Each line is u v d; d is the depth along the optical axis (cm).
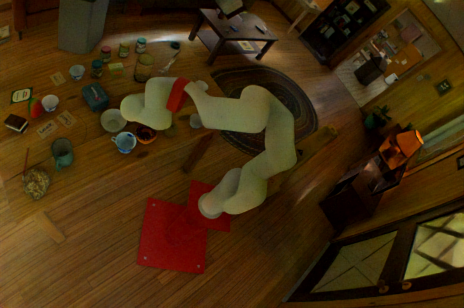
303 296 183.2
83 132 85.0
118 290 131.2
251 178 77.0
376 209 246.5
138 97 57.4
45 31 148.1
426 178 219.0
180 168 187.5
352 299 135.9
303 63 384.7
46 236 115.7
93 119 89.3
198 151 163.5
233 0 208.1
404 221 180.0
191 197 108.1
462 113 305.5
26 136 69.2
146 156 98.3
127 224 149.9
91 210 138.7
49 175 72.0
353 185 225.2
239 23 244.4
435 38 285.3
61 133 79.1
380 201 258.7
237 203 80.1
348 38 365.4
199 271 164.8
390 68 701.4
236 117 56.7
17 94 69.1
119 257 139.3
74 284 116.7
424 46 628.2
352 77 507.0
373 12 322.9
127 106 57.0
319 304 155.0
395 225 185.6
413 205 191.6
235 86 260.0
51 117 77.9
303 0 346.1
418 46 642.9
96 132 88.5
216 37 257.1
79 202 135.5
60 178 74.4
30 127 71.1
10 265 94.7
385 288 124.7
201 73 134.9
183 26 254.8
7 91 66.1
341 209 245.5
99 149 87.2
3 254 93.7
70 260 120.4
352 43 388.9
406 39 637.1
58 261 115.5
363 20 349.6
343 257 203.9
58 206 126.2
